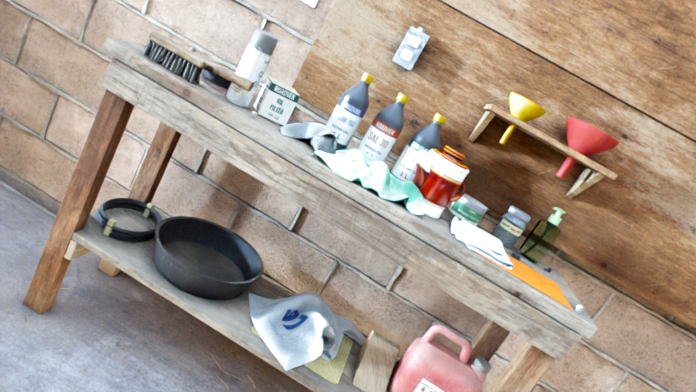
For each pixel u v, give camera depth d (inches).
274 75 63.65
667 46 52.45
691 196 54.79
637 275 57.53
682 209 55.23
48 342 53.27
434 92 58.04
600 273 60.43
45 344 52.84
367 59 58.82
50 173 73.16
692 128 53.48
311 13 61.22
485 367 54.65
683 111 53.33
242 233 68.83
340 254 66.65
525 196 58.29
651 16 52.21
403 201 49.47
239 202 67.88
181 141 67.99
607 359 61.90
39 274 54.93
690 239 55.66
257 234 68.41
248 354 68.36
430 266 45.08
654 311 60.09
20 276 59.78
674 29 52.02
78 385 50.43
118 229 55.45
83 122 70.34
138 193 64.99
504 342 64.50
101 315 60.83
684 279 56.60
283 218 67.19
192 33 64.68
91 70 68.58
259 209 67.63
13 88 71.60
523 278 45.61
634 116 54.37
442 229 47.13
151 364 57.88
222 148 46.85
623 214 56.54
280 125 52.10
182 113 46.97
